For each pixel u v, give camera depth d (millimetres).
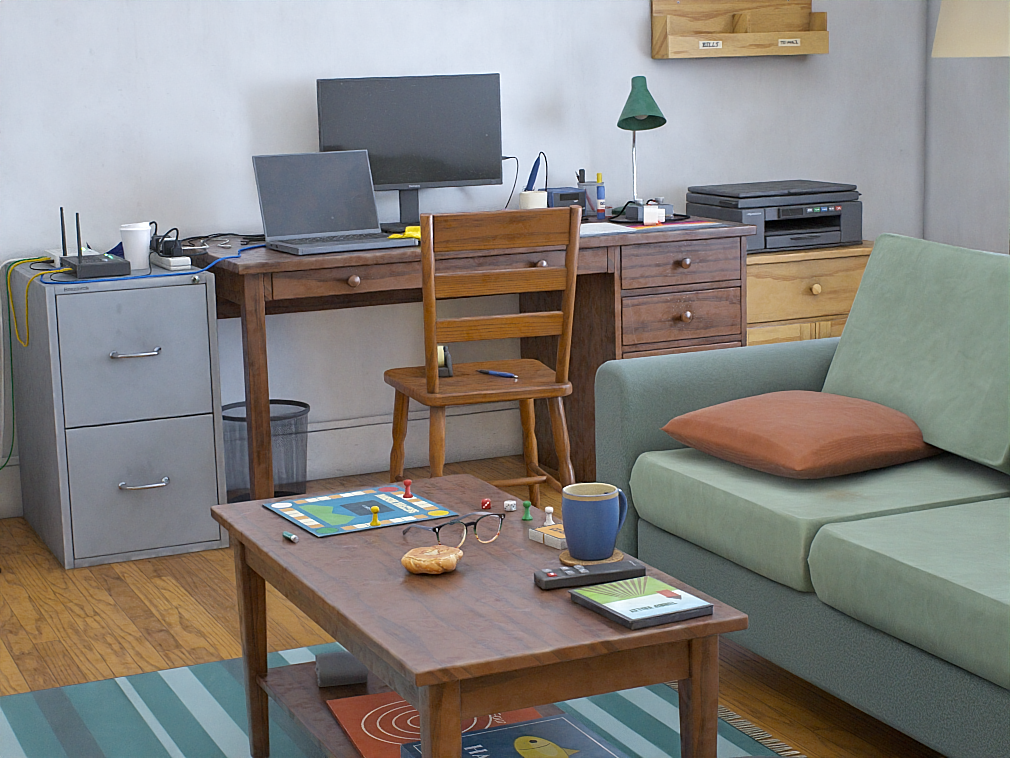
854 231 5644
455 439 5639
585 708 3522
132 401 4593
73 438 4546
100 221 5112
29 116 4990
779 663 3364
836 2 5976
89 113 5054
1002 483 3444
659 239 5043
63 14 4985
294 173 4969
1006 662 2746
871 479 3539
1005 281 3515
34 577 4530
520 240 4291
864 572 3063
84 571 4570
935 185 6170
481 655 2432
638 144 5760
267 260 4621
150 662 3875
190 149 5184
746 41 5731
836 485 3507
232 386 5341
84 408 4546
